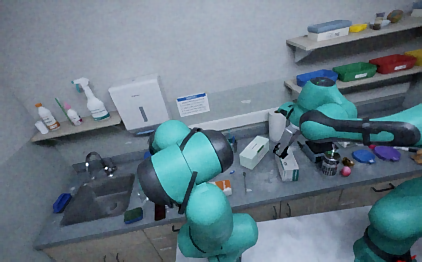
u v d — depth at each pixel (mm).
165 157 402
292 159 1135
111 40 1091
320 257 812
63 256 1197
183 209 404
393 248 647
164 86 1265
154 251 1270
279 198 1069
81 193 1384
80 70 1162
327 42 988
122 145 1484
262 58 1228
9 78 1147
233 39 1151
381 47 1265
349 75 1123
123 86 1113
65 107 1170
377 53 1284
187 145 415
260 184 1154
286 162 1125
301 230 911
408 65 1127
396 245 634
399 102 1494
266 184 1146
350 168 1132
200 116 1413
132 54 1142
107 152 1506
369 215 598
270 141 1449
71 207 1268
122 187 1479
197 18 1074
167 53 1157
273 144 1417
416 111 418
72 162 1526
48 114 1180
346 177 1089
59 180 1406
